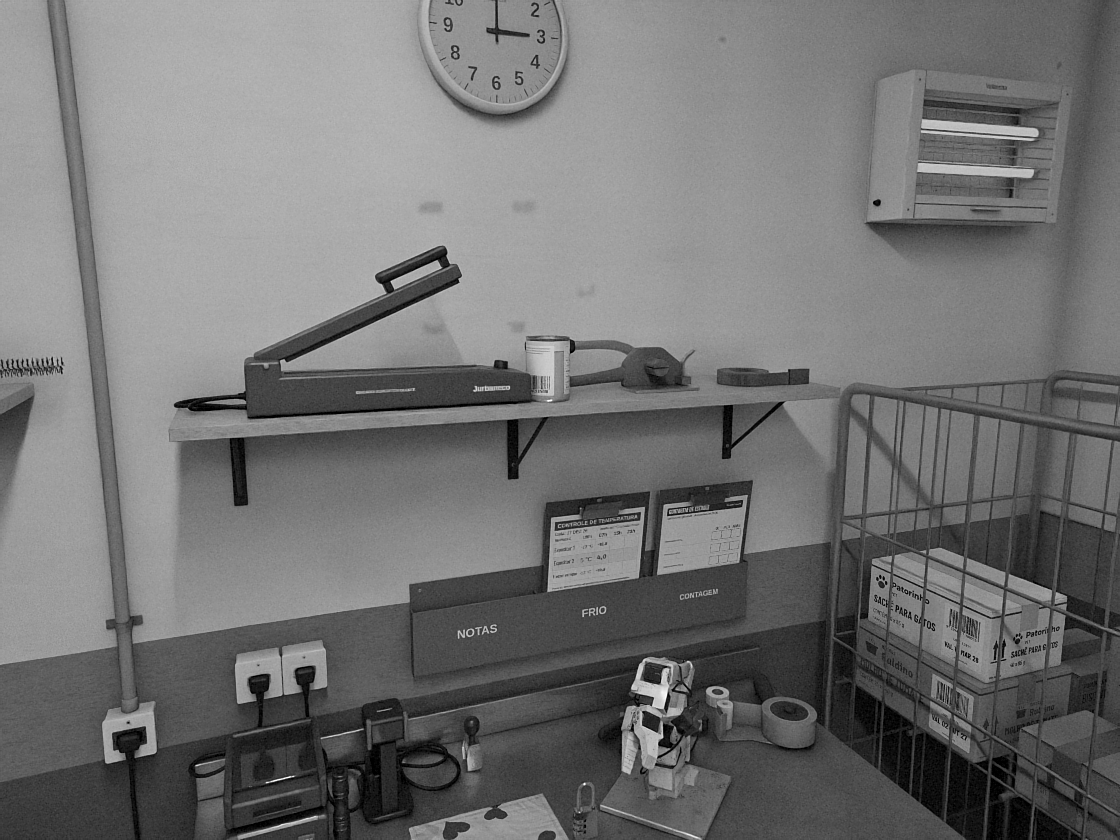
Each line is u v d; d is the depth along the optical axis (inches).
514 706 64.76
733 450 69.71
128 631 52.82
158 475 52.76
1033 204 72.25
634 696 50.65
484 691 64.35
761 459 71.00
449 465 60.14
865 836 53.18
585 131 59.91
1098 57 77.49
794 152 67.08
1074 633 74.99
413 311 57.24
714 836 52.94
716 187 64.85
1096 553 80.32
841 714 79.67
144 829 56.18
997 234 77.05
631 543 65.70
